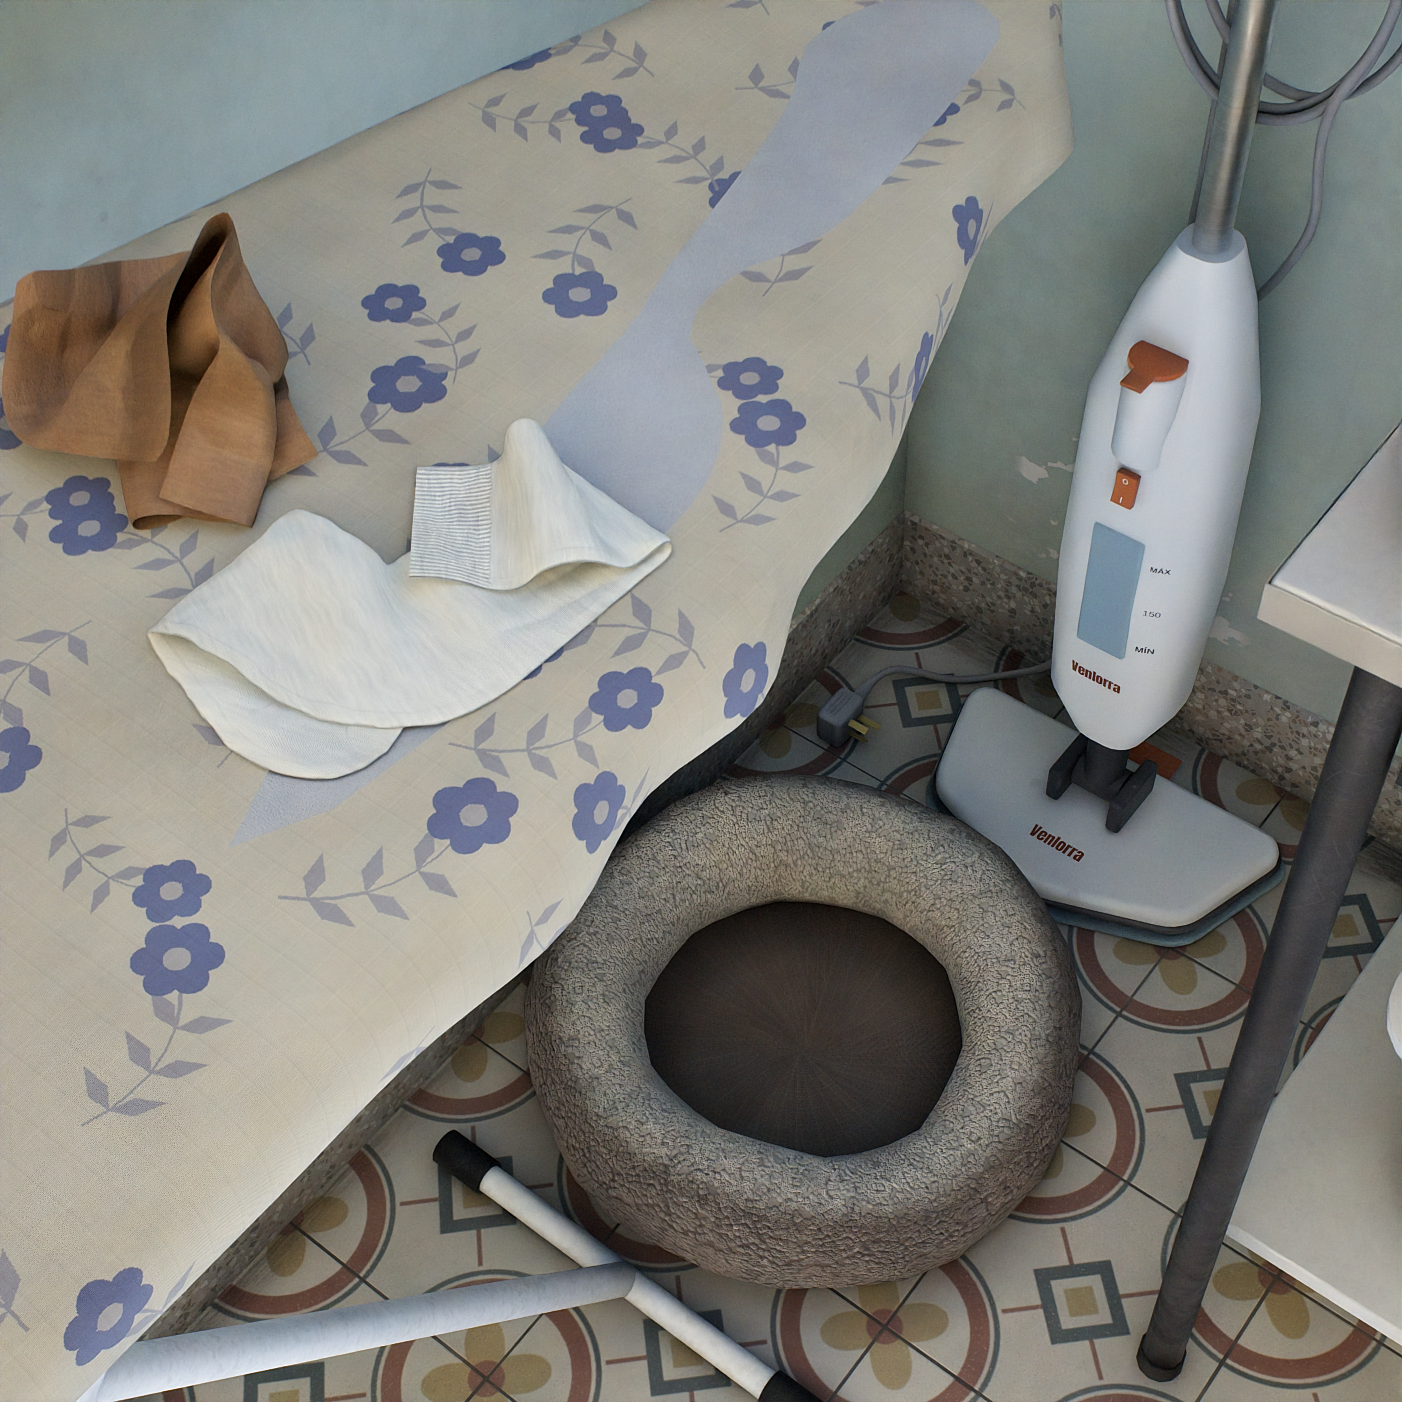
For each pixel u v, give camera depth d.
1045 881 1.672
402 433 0.785
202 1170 0.594
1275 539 1.593
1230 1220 1.334
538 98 0.918
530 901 0.664
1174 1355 1.411
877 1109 1.575
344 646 0.706
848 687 1.857
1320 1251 1.318
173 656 0.712
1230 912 1.680
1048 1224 1.518
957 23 0.952
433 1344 1.477
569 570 0.735
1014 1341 1.463
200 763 0.686
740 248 0.852
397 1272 1.513
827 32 0.951
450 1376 1.461
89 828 0.669
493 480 0.762
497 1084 1.610
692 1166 1.423
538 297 0.834
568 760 0.682
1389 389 1.436
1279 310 1.453
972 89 0.918
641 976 1.568
